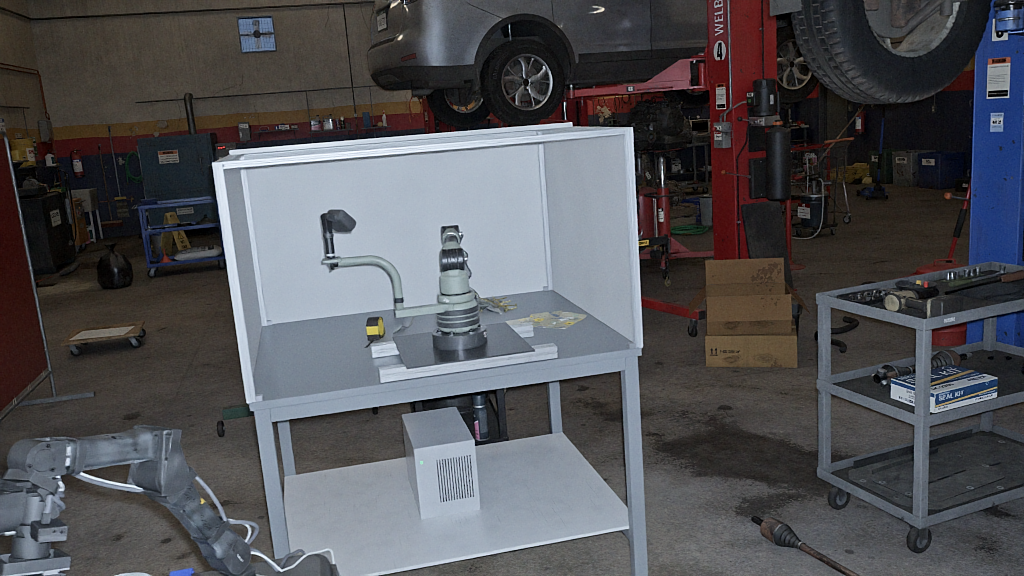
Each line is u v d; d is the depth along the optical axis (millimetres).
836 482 3425
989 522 3328
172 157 14072
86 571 3488
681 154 17095
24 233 5585
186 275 10498
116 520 3931
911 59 3104
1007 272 3631
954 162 12951
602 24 7376
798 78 8225
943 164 12910
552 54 7262
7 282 5202
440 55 6967
